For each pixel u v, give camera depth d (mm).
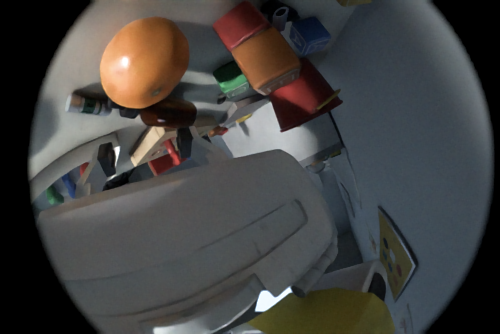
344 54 257
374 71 192
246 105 377
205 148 93
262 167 89
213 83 195
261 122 765
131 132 154
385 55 134
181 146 92
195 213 55
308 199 86
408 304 129
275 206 74
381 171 367
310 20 112
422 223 168
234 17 71
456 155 61
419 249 169
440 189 107
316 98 249
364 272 53
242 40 79
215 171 73
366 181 559
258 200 72
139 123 152
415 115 137
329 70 404
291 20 104
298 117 270
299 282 62
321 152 753
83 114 51
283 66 79
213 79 183
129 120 127
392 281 319
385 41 111
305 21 113
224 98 279
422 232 165
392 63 130
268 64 81
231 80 163
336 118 636
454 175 68
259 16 68
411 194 214
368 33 133
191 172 67
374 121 299
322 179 1784
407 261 214
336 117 628
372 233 668
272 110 735
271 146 795
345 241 1828
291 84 256
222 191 67
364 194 657
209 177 69
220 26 77
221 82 162
